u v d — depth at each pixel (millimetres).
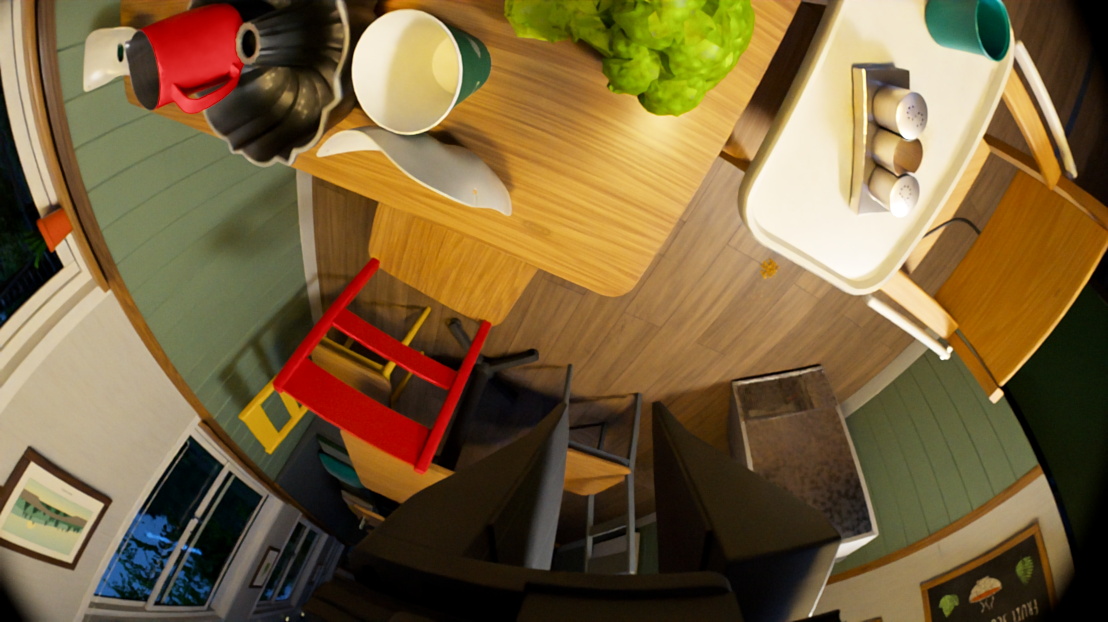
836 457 950
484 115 317
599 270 396
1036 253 168
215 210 831
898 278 314
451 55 281
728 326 1307
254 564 1480
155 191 571
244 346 1194
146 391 664
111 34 199
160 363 719
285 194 1171
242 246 1024
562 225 372
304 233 1408
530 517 70
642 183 326
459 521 52
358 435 603
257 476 1400
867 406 1257
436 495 60
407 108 255
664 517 77
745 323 1280
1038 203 161
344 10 191
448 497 60
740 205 313
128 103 387
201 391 951
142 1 234
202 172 721
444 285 867
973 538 388
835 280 319
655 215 342
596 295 1356
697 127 281
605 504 2692
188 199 703
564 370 1662
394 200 396
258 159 290
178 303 769
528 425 2050
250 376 1282
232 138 282
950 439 712
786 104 245
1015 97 118
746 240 1079
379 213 776
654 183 323
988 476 456
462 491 62
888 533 790
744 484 53
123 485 524
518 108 307
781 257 1078
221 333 1024
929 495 693
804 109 243
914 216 254
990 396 212
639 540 2580
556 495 94
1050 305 134
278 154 282
